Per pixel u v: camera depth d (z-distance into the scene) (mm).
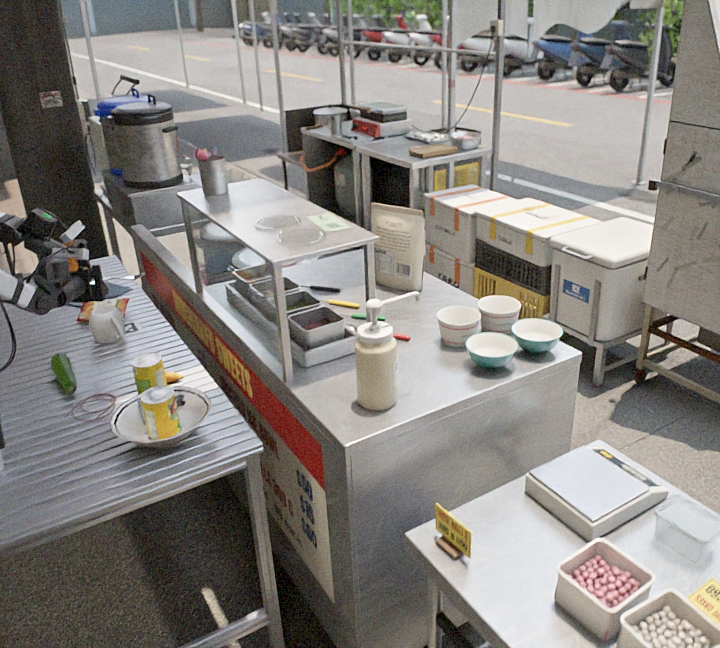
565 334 3478
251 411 1949
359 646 1673
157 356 1753
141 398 1555
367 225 4659
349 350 1746
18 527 1339
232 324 1940
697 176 2581
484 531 1444
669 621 1173
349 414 1504
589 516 1392
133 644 1972
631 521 1455
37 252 1873
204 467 1507
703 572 1317
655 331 2977
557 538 1419
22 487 1459
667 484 1557
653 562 1348
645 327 3016
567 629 1216
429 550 1401
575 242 3062
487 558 1376
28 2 3123
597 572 1257
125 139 2804
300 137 5656
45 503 1404
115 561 2274
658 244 2815
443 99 8346
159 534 2383
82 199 3581
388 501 1534
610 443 2758
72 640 1986
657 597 1167
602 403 3020
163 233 2950
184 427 1620
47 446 1585
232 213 1818
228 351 1994
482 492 1710
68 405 1744
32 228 1845
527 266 3395
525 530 1443
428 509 1621
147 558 2282
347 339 1733
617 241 3052
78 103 3575
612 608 1180
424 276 2212
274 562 2247
